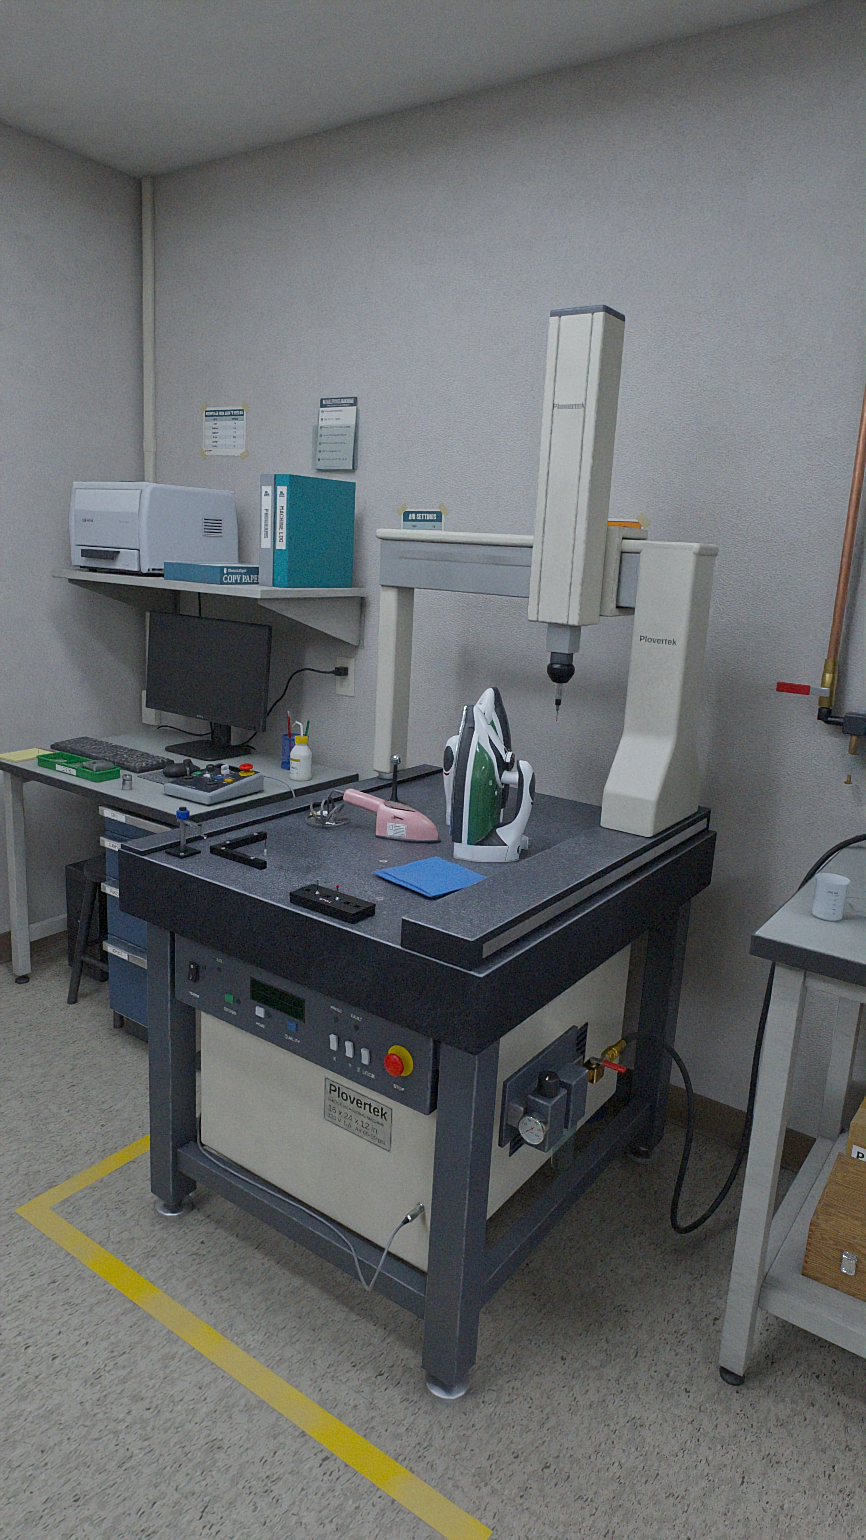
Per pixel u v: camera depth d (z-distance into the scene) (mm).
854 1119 1937
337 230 2672
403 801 2293
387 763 2414
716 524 2184
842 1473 1533
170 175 3011
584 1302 1860
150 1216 2030
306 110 2523
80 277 2979
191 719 3335
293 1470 1491
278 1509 1429
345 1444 1539
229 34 2154
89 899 2843
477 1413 1608
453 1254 1559
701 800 2303
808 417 2037
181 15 2084
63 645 3151
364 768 2907
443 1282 1581
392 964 1482
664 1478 1510
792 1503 1479
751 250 2053
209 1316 1778
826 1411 1645
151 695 3129
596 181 2226
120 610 3308
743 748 2225
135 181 3076
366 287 2644
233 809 2480
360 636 2834
